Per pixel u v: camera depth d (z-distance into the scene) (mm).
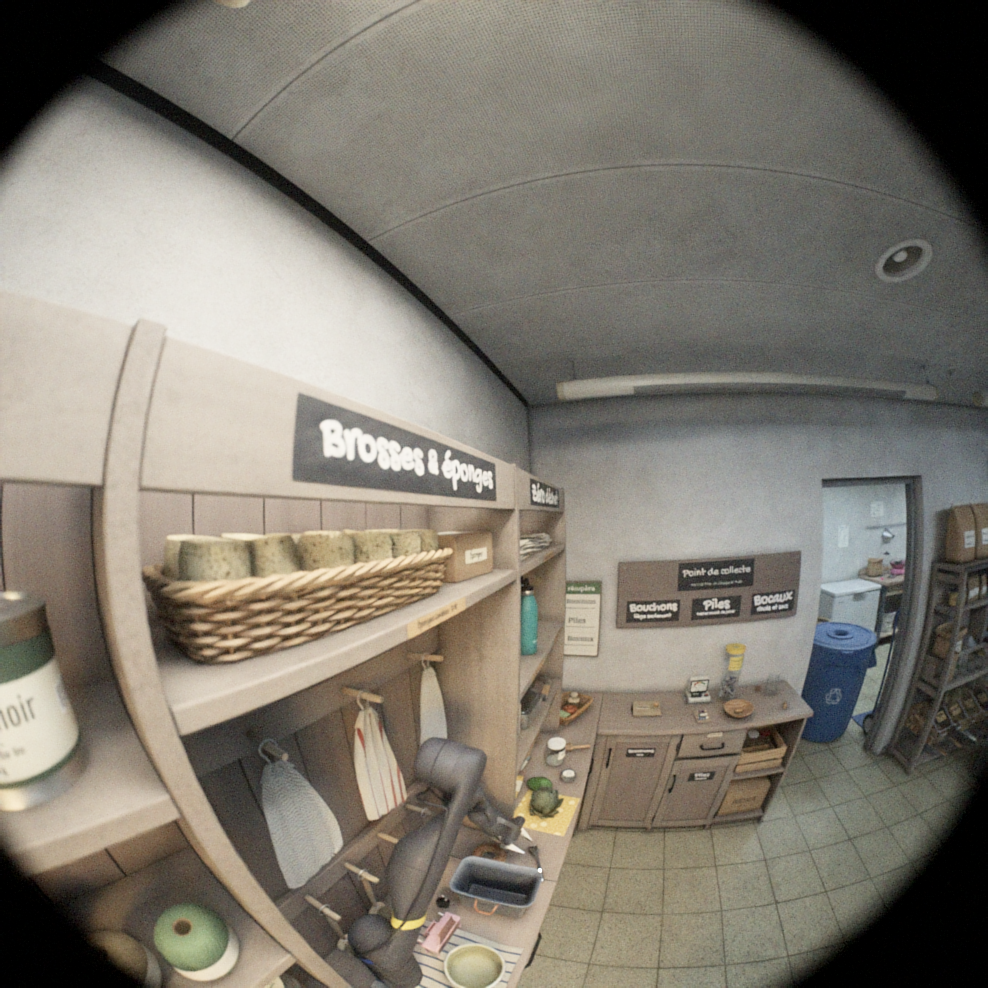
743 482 1409
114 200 131
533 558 918
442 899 423
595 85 201
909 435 802
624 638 1651
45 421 65
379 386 717
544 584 1389
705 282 656
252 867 223
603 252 635
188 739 230
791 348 841
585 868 956
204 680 162
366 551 378
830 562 2626
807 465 1222
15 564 100
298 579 251
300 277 480
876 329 480
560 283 789
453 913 395
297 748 394
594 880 857
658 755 1166
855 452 1049
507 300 889
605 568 1721
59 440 74
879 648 1697
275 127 237
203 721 134
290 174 352
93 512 177
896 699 681
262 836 269
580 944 483
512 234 605
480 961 239
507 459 1532
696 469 1530
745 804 908
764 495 1351
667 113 215
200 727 130
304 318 505
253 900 91
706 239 495
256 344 419
